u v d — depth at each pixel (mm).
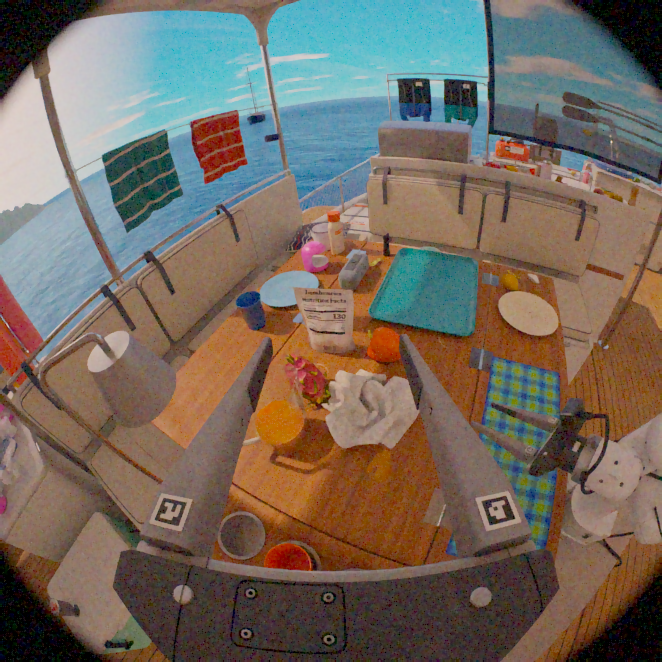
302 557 431
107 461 827
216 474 94
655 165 708
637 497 243
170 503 76
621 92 589
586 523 363
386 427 547
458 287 892
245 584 53
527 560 52
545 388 585
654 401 1083
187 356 1215
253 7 946
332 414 566
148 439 894
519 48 755
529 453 357
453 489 89
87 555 616
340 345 719
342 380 640
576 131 893
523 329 716
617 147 781
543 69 751
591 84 683
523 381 612
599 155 883
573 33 543
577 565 347
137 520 678
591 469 261
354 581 62
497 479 82
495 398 595
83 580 533
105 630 409
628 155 768
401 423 572
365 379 615
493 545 62
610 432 1066
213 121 1146
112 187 839
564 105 824
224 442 106
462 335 721
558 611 287
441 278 935
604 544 353
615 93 617
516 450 378
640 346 1397
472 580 51
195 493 81
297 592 52
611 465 247
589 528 352
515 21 659
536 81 818
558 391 571
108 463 821
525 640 265
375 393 611
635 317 1599
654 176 744
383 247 1061
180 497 78
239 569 64
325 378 653
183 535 67
